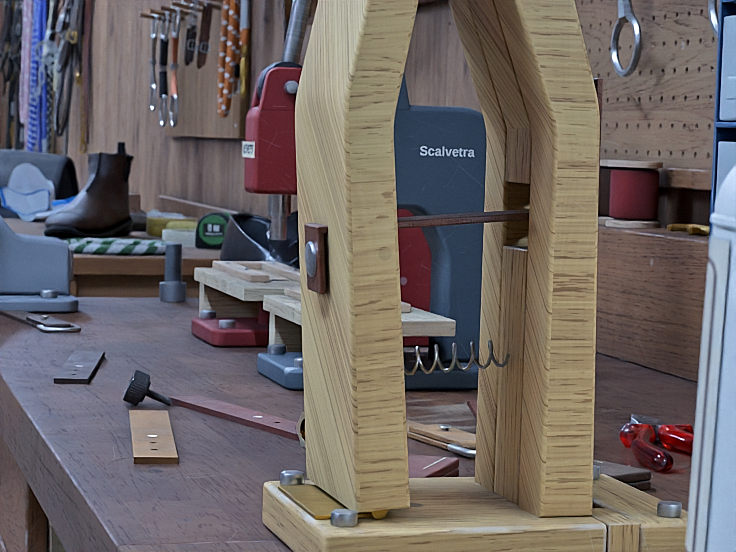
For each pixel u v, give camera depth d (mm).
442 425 1171
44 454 1142
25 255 1950
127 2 5041
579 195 831
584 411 839
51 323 1746
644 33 1793
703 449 521
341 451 832
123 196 3705
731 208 511
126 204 3722
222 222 3387
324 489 866
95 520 925
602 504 878
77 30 6048
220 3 3746
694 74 1688
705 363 523
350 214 803
